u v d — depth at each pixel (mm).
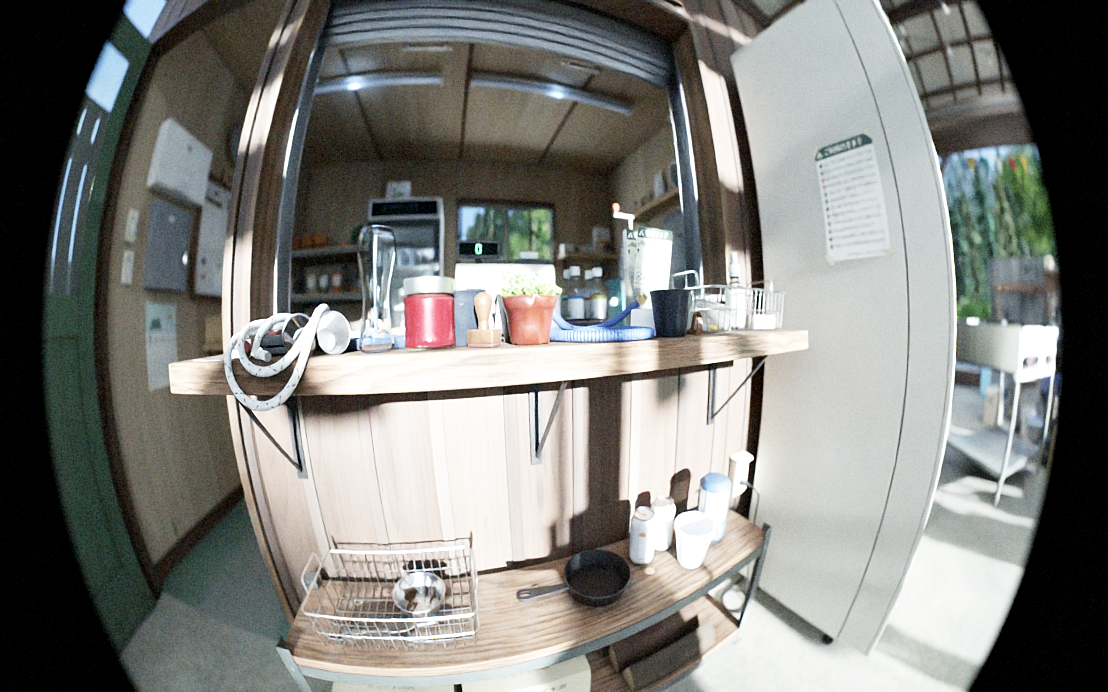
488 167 2964
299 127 635
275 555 495
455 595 580
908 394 403
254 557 849
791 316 787
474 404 671
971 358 647
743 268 937
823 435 664
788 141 708
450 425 655
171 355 724
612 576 639
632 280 709
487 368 396
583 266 3333
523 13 801
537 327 453
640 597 567
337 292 2243
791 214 750
